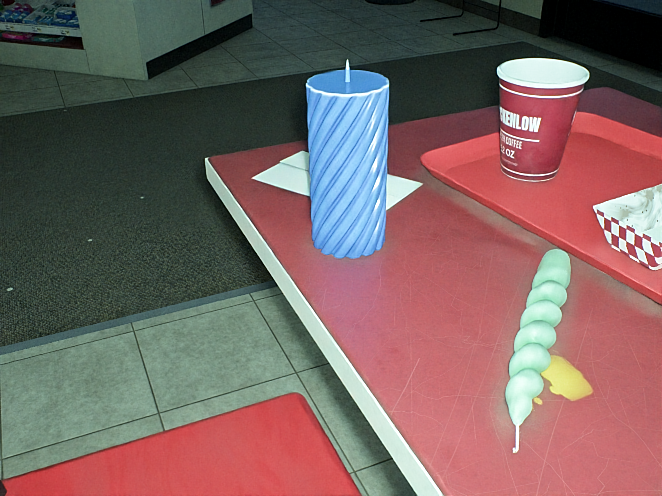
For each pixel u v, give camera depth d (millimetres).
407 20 4601
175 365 1641
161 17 3604
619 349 502
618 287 570
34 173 2591
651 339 511
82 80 3607
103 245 2119
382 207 615
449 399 462
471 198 709
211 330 1755
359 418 1479
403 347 510
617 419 443
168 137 2874
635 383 471
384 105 562
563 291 528
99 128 2980
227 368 1628
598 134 844
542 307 504
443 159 778
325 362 1639
